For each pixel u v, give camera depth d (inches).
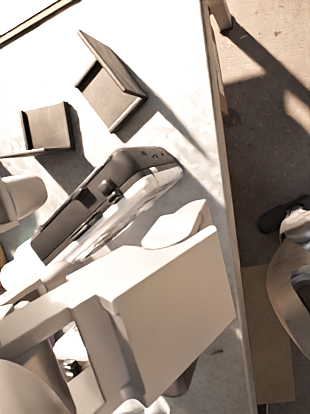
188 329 2.60
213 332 2.82
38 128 11.59
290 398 29.69
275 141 38.23
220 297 2.89
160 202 10.40
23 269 11.86
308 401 43.76
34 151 9.85
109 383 2.33
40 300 2.39
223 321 2.93
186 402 11.77
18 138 12.34
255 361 29.15
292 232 26.63
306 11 34.11
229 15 35.09
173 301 2.48
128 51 9.71
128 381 2.45
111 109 10.19
